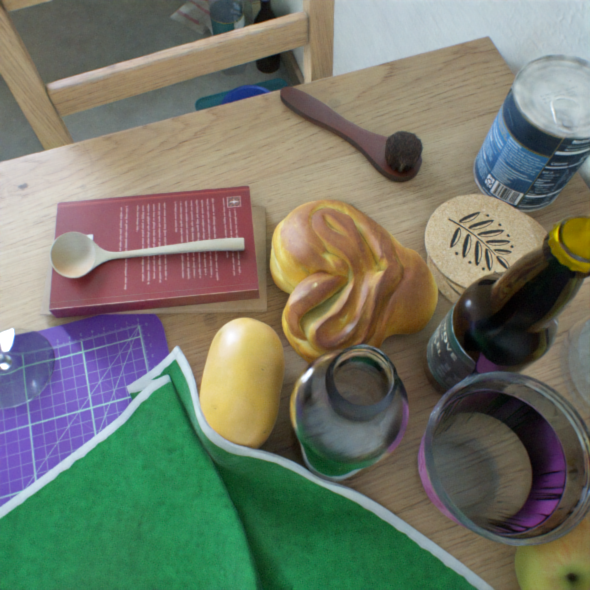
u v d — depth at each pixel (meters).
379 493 0.450
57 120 0.701
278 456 0.431
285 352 0.497
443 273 0.509
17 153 1.490
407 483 0.453
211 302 0.506
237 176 0.570
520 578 0.392
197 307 0.506
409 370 0.491
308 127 0.595
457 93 0.614
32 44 1.644
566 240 0.283
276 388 0.443
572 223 0.287
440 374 0.449
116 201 0.532
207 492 0.430
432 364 0.457
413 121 0.599
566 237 0.283
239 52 0.727
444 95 0.613
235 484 0.450
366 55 1.059
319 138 0.589
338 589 0.421
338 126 0.584
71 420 0.469
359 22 1.044
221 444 0.424
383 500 0.448
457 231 0.526
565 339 0.503
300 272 0.487
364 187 0.565
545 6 0.572
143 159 0.578
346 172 0.573
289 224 0.500
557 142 0.461
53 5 1.707
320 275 0.478
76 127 1.525
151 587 0.418
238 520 0.421
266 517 0.440
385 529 0.437
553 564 0.375
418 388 0.484
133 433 0.459
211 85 1.586
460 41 0.740
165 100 1.564
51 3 1.711
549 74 0.482
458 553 0.433
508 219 0.531
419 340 0.502
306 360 0.483
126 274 0.499
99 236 0.515
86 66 1.611
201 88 1.581
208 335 0.503
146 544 0.430
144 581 0.420
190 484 0.434
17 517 0.437
